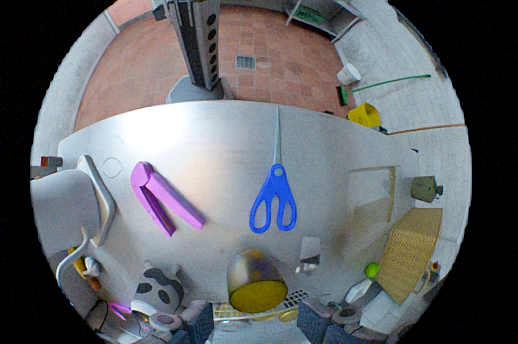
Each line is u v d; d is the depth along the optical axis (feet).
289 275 0.746
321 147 0.736
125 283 0.529
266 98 3.652
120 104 2.773
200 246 0.639
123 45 2.255
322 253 0.783
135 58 2.641
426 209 0.831
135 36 2.340
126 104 2.836
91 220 0.355
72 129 1.987
